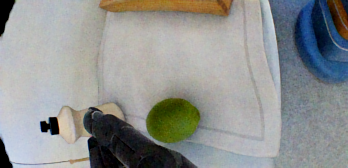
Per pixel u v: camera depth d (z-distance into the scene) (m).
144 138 0.075
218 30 0.214
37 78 0.308
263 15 0.181
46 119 0.330
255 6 0.185
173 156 0.061
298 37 0.761
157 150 0.064
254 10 0.185
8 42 0.177
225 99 0.205
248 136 0.186
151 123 0.186
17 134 0.215
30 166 0.229
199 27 0.229
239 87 0.196
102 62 0.364
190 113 0.187
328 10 0.397
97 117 0.085
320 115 0.746
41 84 0.321
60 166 0.341
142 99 0.280
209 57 0.220
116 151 0.070
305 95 0.820
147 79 0.277
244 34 0.194
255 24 0.186
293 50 0.872
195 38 0.232
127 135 0.074
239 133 0.192
